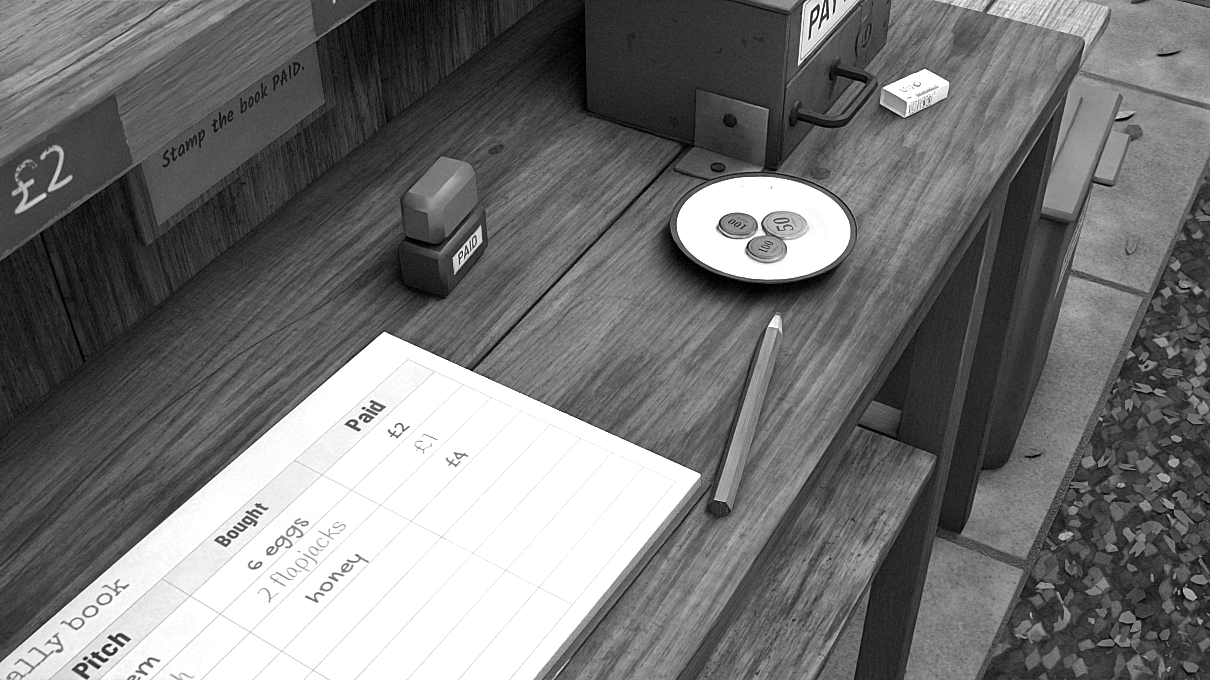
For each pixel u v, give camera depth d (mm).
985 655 1700
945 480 1319
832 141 921
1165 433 1985
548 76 988
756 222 834
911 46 1014
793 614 1128
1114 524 1859
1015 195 1502
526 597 628
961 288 1141
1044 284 1712
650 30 879
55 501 688
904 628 1424
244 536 657
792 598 1141
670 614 632
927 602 1762
